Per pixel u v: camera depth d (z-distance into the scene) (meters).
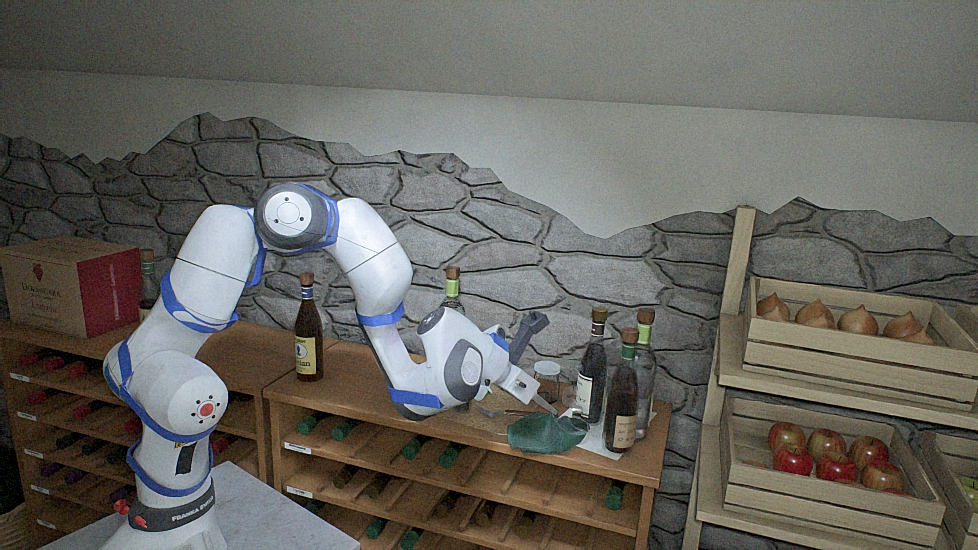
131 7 1.575
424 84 1.542
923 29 1.083
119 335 1.781
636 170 1.450
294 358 1.694
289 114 1.705
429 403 1.122
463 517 1.511
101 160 1.962
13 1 1.678
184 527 1.031
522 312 1.636
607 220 1.501
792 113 1.318
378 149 1.647
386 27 1.411
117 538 1.018
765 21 1.148
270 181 1.782
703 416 1.505
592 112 1.448
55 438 1.966
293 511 1.238
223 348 1.733
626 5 1.193
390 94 1.597
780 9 1.118
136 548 0.997
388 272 1.063
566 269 1.567
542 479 1.462
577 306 1.583
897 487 1.199
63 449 1.911
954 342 1.099
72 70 1.902
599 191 1.490
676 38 1.234
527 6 1.256
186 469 1.010
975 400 1.055
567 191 1.514
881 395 1.054
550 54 1.354
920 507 1.082
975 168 1.241
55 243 1.848
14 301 1.802
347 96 1.636
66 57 1.850
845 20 1.105
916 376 1.025
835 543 1.118
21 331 1.771
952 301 1.314
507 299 1.640
